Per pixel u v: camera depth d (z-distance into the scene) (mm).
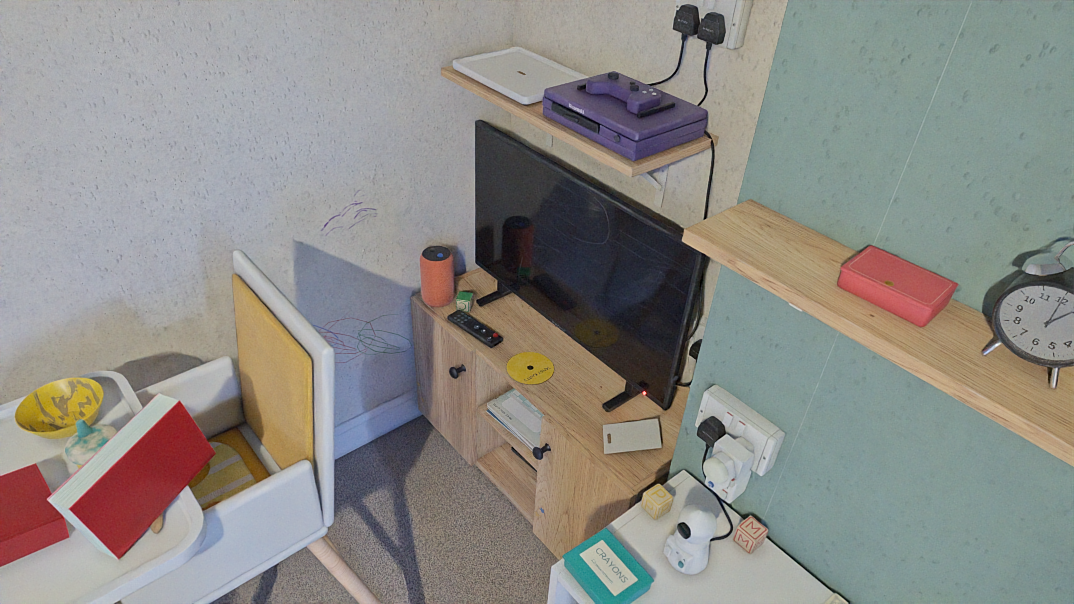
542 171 1617
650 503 1267
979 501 932
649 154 1306
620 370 1663
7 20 1129
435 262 1843
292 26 1422
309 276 1753
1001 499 908
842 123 890
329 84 1535
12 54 1154
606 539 1207
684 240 967
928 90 798
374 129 1664
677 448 1391
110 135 1308
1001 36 725
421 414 2289
